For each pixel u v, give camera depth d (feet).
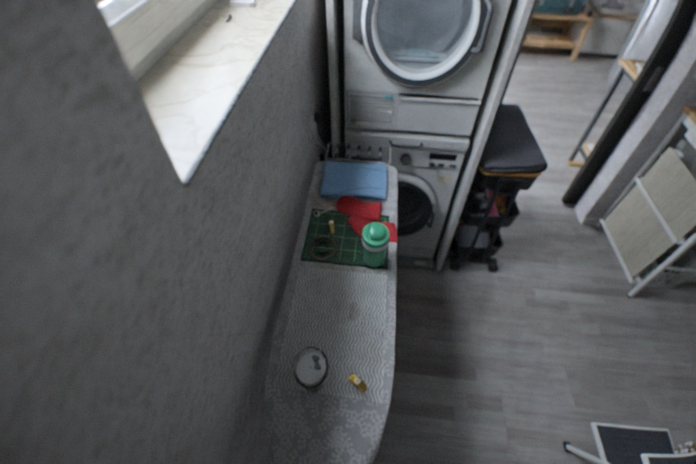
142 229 1.327
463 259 6.743
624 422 5.176
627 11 11.966
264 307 3.042
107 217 1.144
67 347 1.021
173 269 1.564
